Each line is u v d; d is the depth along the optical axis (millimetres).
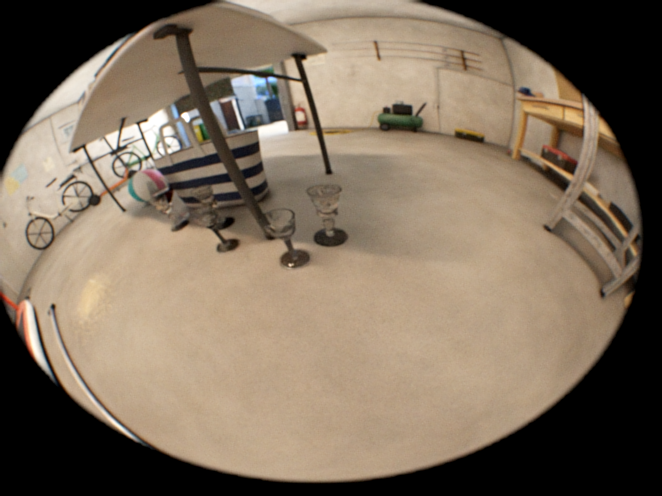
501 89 875
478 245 388
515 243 367
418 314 285
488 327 223
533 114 517
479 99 1253
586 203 456
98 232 751
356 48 1128
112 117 348
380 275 367
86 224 989
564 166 520
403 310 297
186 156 476
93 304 318
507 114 1207
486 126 1585
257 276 398
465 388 136
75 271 461
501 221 446
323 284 366
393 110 1758
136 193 749
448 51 676
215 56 222
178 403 135
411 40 711
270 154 1298
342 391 186
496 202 532
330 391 188
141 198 792
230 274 409
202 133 4796
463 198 567
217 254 468
